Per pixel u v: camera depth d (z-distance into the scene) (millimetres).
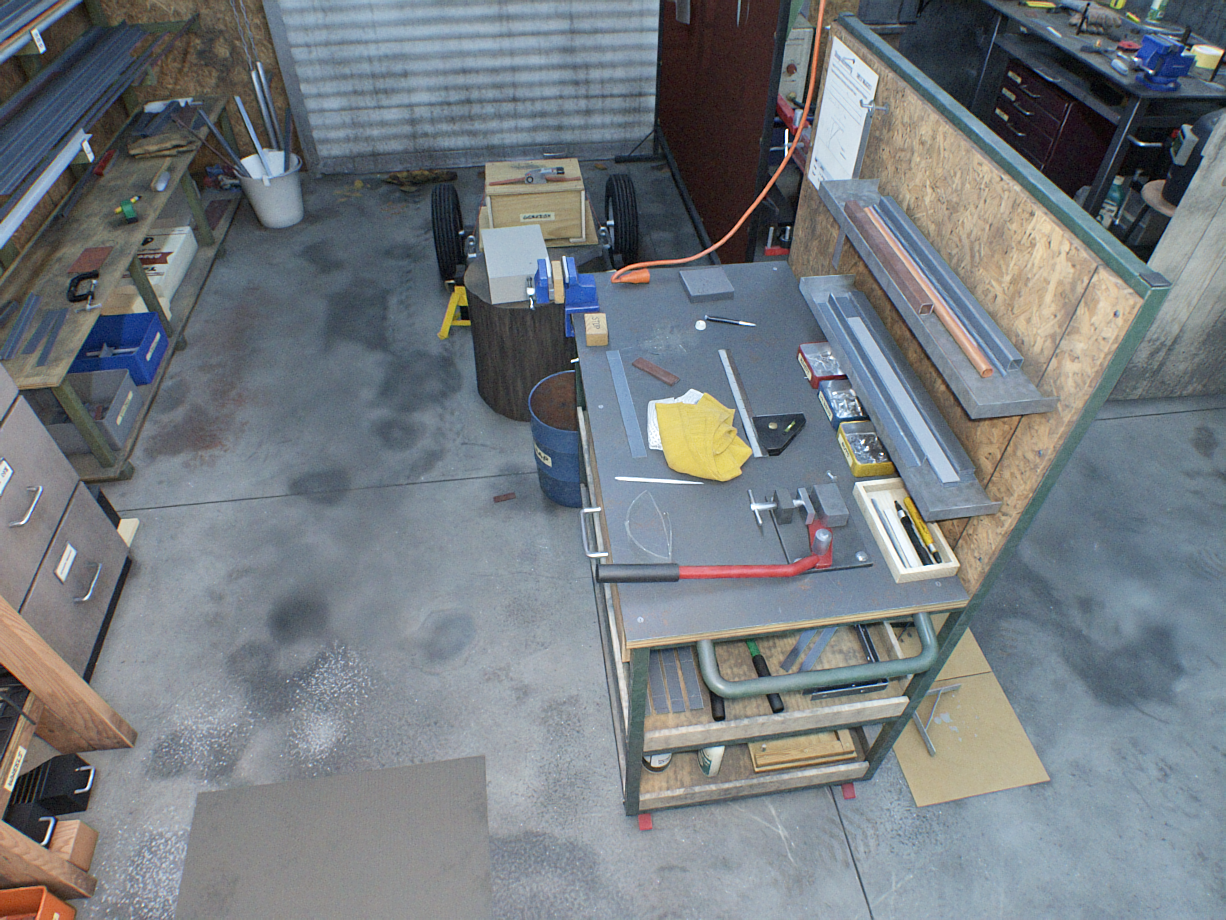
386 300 3179
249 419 2661
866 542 1214
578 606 2141
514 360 2489
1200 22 3194
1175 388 2760
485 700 1939
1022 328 958
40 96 2556
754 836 1713
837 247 1434
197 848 1668
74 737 1759
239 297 3190
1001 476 1034
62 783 1664
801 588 1151
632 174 4021
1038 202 917
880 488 1279
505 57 3731
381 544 2284
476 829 1714
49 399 2567
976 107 3658
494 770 1813
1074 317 861
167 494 2411
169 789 1761
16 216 2053
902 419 1151
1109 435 2659
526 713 1916
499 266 2343
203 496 2407
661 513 1252
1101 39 2995
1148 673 2004
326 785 1776
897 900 1619
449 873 1647
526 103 3905
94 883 1601
